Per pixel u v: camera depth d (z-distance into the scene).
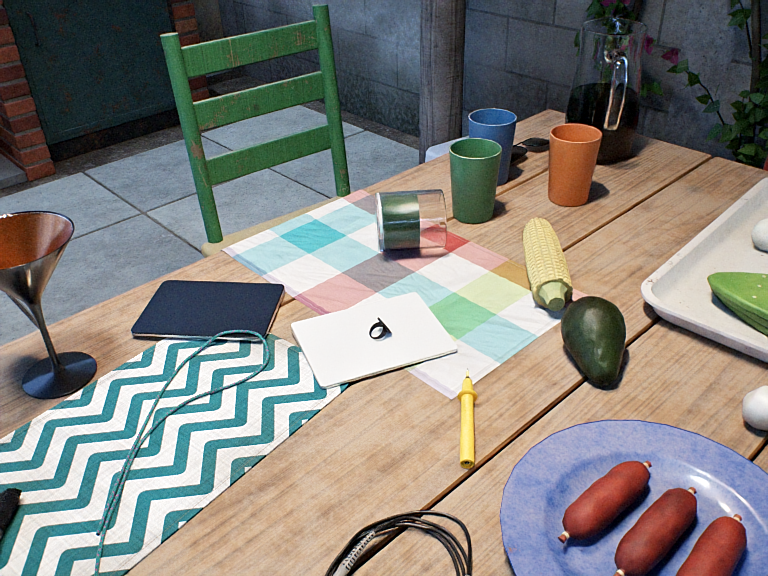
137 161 3.146
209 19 4.059
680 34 2.225
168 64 1.414
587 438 0.663
